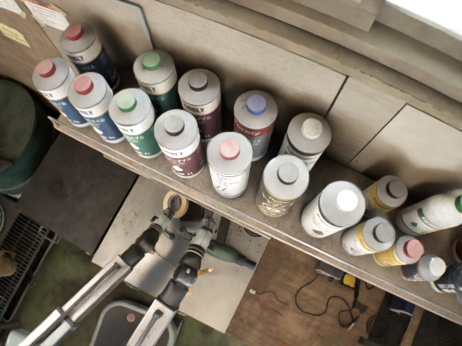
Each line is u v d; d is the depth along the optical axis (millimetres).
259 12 551
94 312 2221
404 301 1333
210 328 2206
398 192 645
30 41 1073
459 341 1059
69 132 865
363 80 534
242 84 734
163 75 687
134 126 666
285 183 610
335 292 1471
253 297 1464
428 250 787
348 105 617
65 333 1073
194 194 821
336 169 842
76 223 1589
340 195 596
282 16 534
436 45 492
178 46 708
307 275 1492
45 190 1633
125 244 1522
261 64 635
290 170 608
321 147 647
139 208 1569
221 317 1439
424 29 478
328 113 674
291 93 677
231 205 815
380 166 771
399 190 647
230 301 1458
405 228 772
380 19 504
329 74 568
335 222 608
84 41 709
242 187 765
